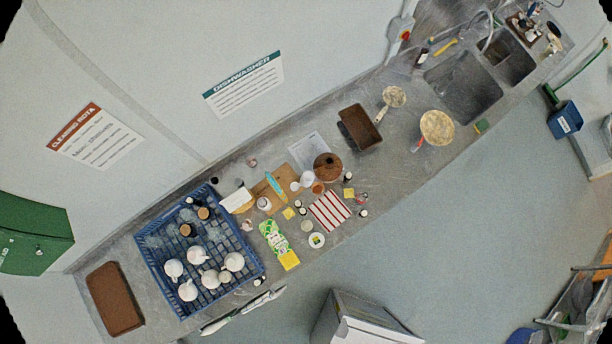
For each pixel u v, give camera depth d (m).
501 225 2.190
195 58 0.699
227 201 1.160
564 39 1.707
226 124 1.113
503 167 2.325
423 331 1.984
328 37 0.983
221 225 1.340
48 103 0.454
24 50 0.291
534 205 2.226
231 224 1.255
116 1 0.400
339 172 1.222
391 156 1.420
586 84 1.808
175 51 0.631
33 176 0.564
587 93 1.848
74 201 0.820
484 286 2.059
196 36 0.633
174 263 1.235
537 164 2.330
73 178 0.727
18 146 0.444
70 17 0.343
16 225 0.485
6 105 0.329
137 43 0.530
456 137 1.446
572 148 2.375
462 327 1.975
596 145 1.987
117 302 1.216
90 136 0.650
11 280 0.648
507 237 2.160
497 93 1.585
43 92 0.419
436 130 1.449
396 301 2.059
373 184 1.385
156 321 1.208
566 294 1.789
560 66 2.061
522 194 2.256
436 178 2.306
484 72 1.593
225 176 1.400
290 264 1.270
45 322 0.771
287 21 0.785
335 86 1.409
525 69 1.735
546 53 1.605
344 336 1.232
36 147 0.508
